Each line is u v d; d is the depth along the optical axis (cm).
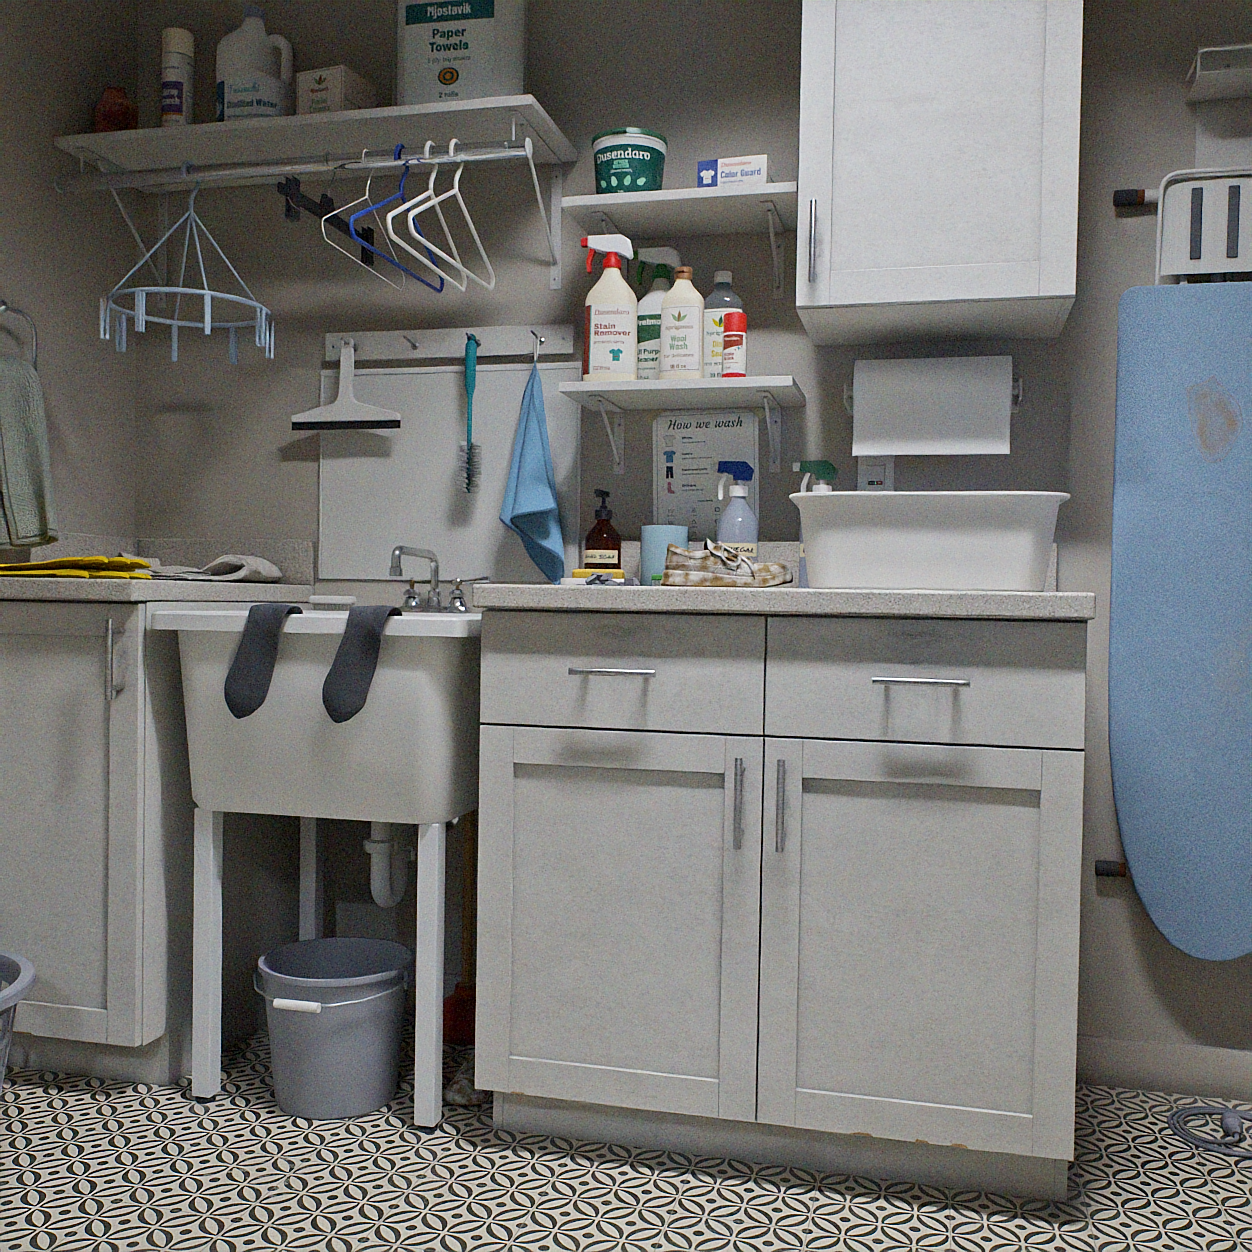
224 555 274.2
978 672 178.2
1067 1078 176.2
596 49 253.4
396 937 268.0
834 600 180.5
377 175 265.1
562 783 194.8
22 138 245.6
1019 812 177.9
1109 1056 231.1
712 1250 170.1
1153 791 220.9
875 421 226.4
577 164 254.8
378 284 266.2
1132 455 220.5
